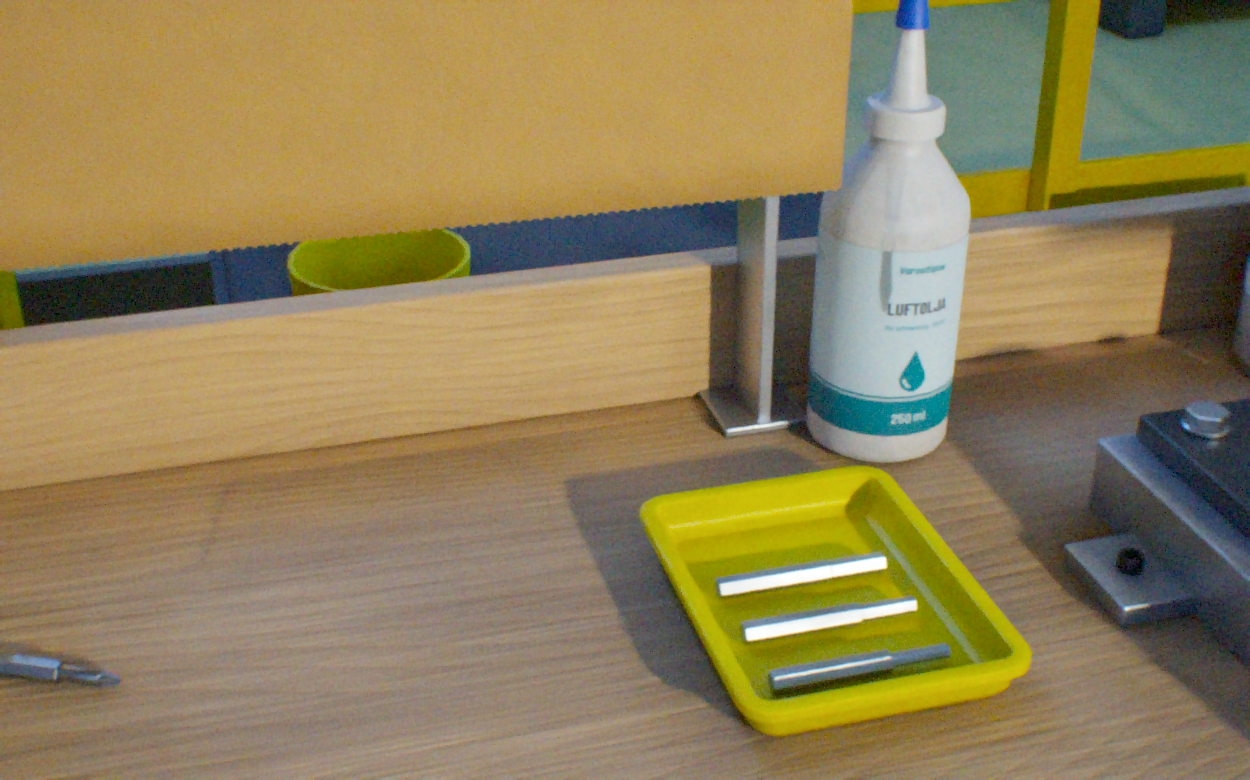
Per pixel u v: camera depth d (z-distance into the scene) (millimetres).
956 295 611
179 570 573
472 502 612
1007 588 561
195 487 622
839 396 625
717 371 681
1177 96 3930
